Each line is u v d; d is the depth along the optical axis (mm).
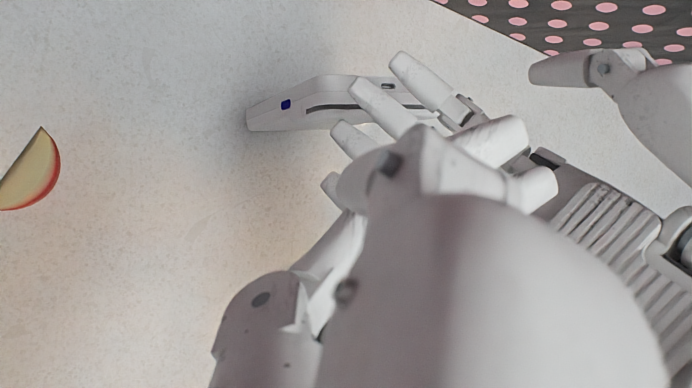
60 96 330
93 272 344
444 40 474
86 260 341
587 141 575
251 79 390
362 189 65
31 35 321
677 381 120
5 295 320
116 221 349
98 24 339
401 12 451
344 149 211
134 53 350
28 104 322
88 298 343
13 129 319
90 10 336
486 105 502
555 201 167
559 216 159
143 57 353
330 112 245
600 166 587
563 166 176
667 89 129
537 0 425
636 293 134
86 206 340
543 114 539
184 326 374
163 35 359
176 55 363
